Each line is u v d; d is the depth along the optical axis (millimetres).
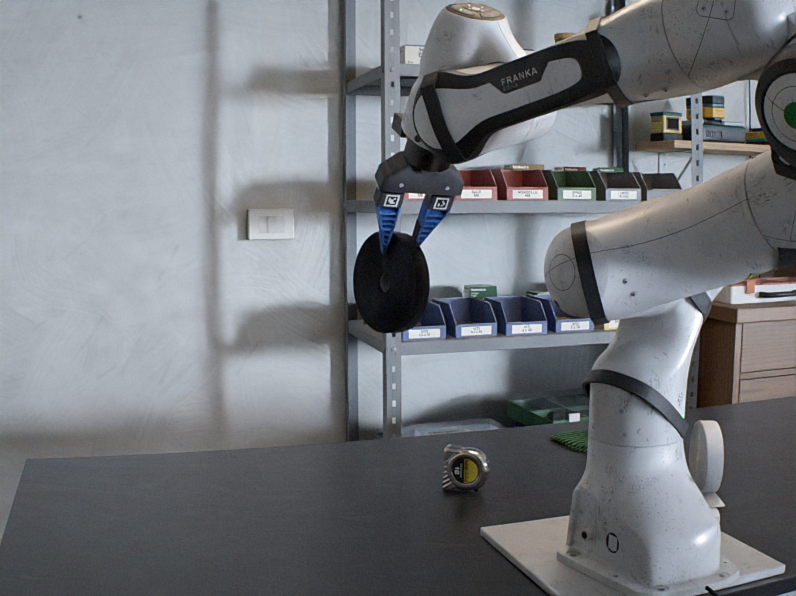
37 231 2292
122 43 2301
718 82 829
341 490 1340
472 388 2655
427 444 1594
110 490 1315
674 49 817
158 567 1034
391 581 1008
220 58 2373
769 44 767
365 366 2563
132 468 1431
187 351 2424
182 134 2368
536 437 1629
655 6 829
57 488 1312
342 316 2532
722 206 865
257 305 2463
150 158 2350
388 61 2057
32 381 2318
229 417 2472
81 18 2264
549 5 2607
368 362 2564
